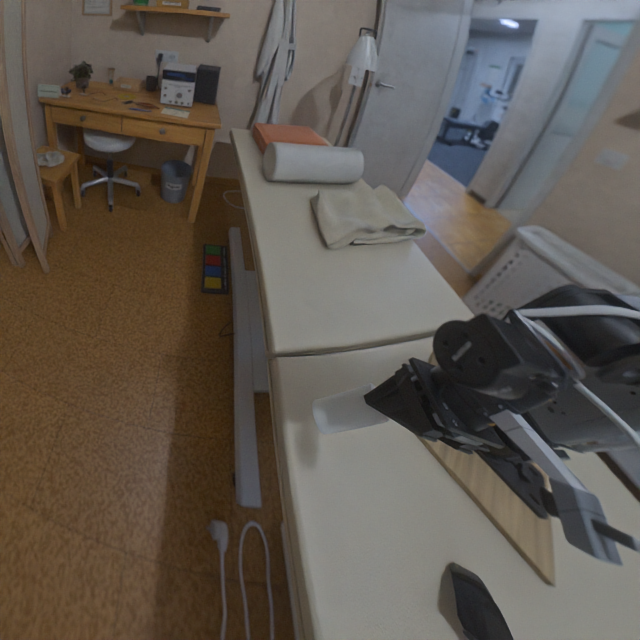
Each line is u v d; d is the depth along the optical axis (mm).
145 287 986
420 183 1574
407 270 401
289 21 1327
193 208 1411
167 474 246
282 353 310
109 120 1342
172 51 1641
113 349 662
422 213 1193
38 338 649
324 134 1579
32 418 352
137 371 577
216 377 544
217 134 1760
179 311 859
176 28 1600
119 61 1750
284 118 1617
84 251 1170
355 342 276
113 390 495
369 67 804
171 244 1273
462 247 771
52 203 1507
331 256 537
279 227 692
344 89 1453
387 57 1188
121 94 1541
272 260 565
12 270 952
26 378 477
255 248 638
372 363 220
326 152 886
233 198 1690
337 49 1391
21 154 865
